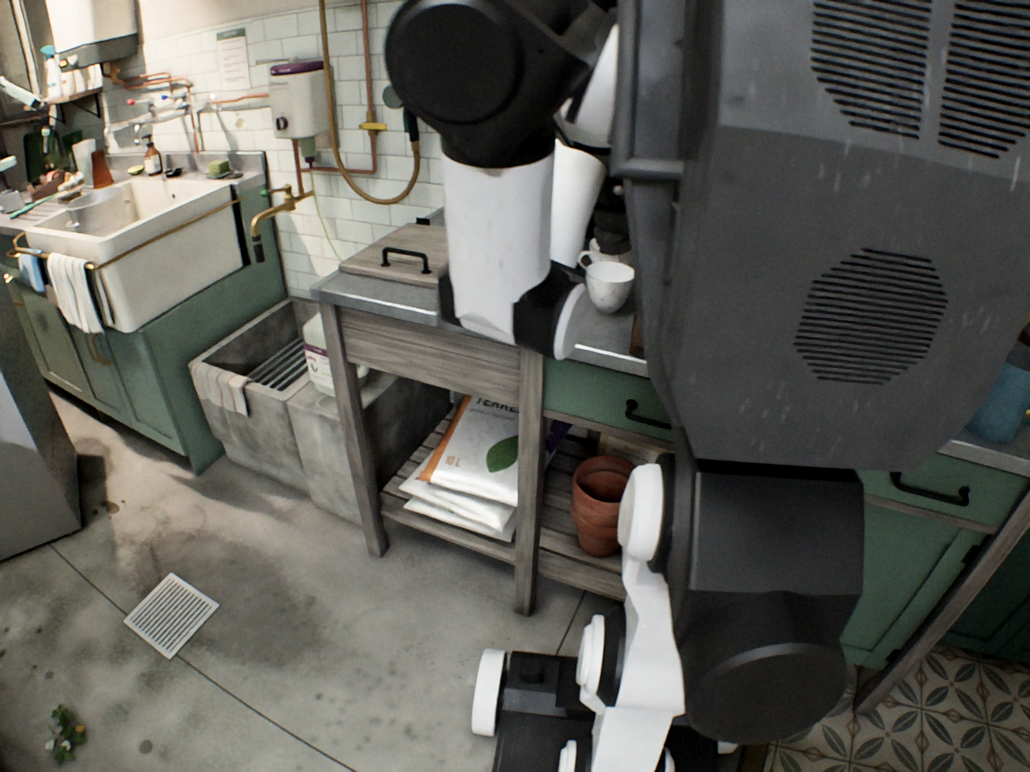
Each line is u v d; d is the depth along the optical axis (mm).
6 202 1824
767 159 225
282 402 1616
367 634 1461
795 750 1131
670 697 680
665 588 586
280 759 1152
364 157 1706
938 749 1056
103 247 1420
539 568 1440
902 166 211
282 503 1852
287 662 1377
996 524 803
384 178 1716
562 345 554
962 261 230
